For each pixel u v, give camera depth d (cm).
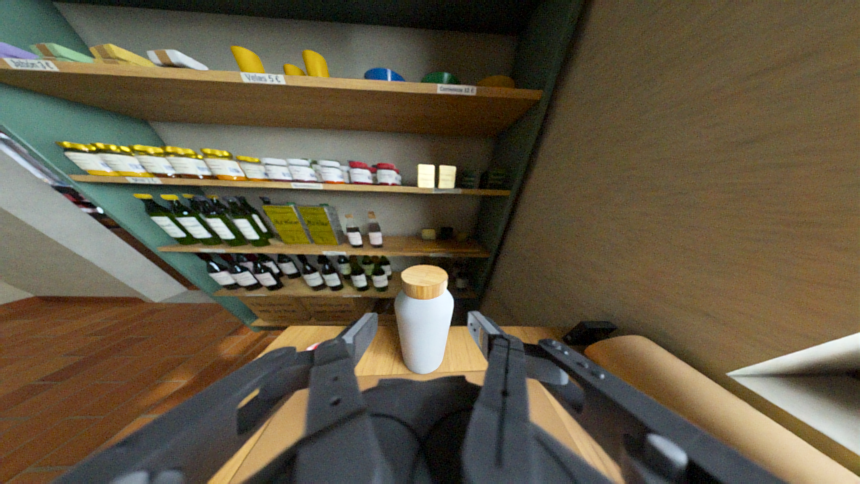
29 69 36.5
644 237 24.2
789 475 10.8
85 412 67.4
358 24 50.2
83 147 47.9
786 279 14.4
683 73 20.9
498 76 41.4
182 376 81.3
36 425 63.4
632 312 25.2
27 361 85.8
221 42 51.8
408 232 95.3
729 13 17.7
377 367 23.4
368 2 44.4
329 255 104.5
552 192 42.7
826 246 13.0
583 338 26.4
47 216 93.5
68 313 118.2
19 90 43.5
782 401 14.9
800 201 14.0
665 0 22.7
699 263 19.1
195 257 77.4
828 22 13.2
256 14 48.4
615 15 29.0
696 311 19.2
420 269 15.7
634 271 25.2
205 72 37.3
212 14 48.6
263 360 6.1
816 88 13.6
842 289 12.4
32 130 45.0
